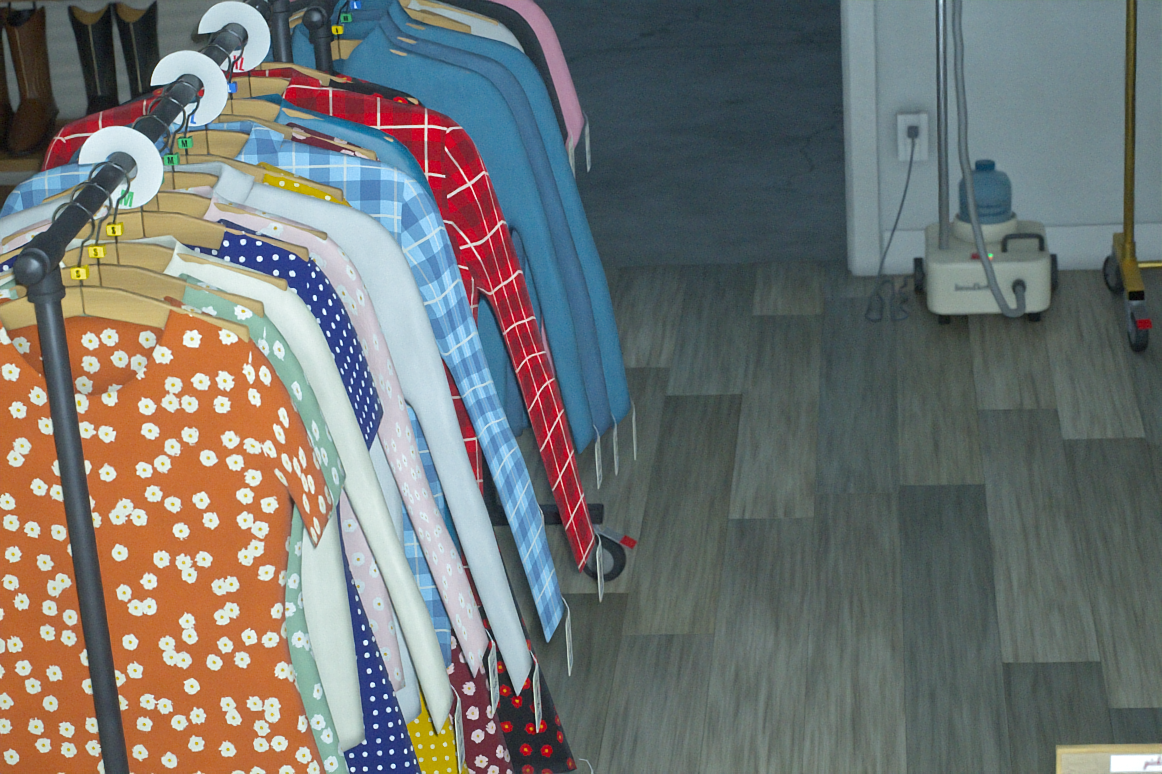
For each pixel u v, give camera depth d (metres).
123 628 2.807
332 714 2.992
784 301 6.793
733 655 5.020
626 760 4.680
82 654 2.829
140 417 2.713
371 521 2.896
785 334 6.574
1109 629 5.021
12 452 2.749
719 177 7.803
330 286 2.918
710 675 4.953
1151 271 6.826
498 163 4.000
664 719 4.808
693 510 5.641
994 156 6.786
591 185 7.810
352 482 2.878
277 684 2.816
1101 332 6.450
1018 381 6.194
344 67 3.973
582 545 3.597
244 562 2.760
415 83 3.971
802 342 6.516
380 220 3.199
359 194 3.190
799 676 4.927
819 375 6.308
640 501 5.701
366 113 3.403
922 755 4.631
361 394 2.949
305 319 2.818
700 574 5.352
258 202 3.032
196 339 2.677
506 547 5.529
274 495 2.732
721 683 4.921
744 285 6.924
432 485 3.335
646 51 9.197
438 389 3.092
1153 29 6.623
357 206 3.194
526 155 4.004
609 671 4.993
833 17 9.471
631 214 7.533
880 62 6.723
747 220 7.417
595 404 4.220
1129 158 6.346
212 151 3.196
